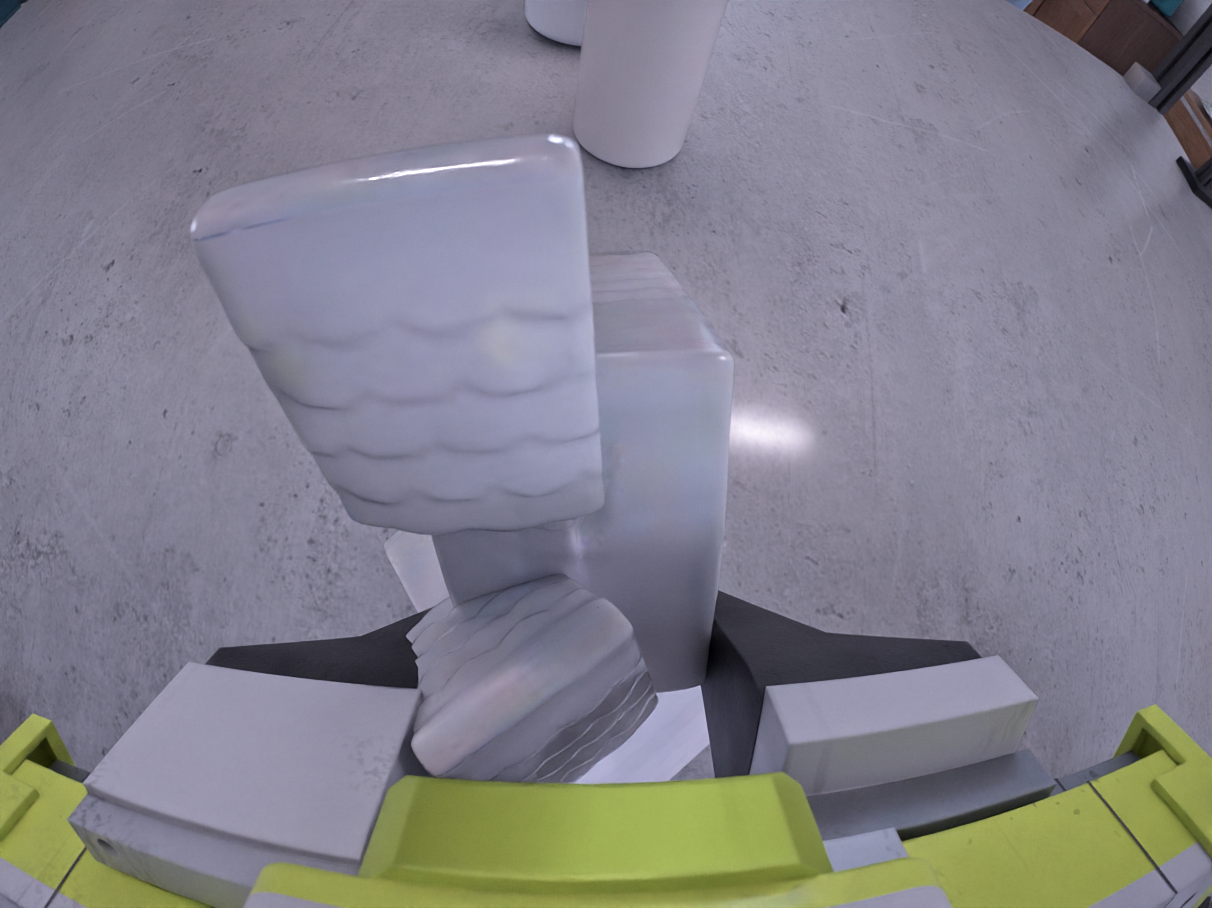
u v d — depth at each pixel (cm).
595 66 22.5
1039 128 36.5
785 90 31.8
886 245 28.4
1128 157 39.3
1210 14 31.0
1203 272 35.9
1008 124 35.5
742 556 22.3
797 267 27.0
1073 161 35.9
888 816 5.7
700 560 8.5
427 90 28.5
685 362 6.8
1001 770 6.0
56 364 21.3
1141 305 31.4
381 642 8.8
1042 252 30.7
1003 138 34.5
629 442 7.4
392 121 27.5
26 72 28.2
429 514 6.0
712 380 6.9
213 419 21.6
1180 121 90.2
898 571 22.8
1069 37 131.5
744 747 7.8
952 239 29.5
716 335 7.4
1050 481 25.2
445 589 12.2
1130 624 23.3
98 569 18.9
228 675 6.8
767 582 22.1
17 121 26.2
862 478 23.9
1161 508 26.0
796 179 29.0
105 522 19.6
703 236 26.9
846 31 35.9
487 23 31.1
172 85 27.7
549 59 30.2
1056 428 26.3
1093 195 34.8
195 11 30.7
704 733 13.7
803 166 29.5
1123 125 42.1
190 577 19.5
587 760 8.4
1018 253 30.2
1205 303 34.1
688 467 7.6
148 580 19.2
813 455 24.0
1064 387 27.3
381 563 20.7
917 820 5.6
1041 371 27.4
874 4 38.8
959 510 24.0
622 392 7.0
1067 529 24.5
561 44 30.8
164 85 27.7
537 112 28.5
